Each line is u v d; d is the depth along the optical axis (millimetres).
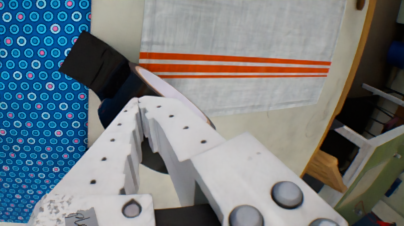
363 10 249
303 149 346
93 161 69
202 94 257
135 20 219
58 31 214
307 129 324
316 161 495
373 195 1002
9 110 237
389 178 977
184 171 54
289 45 250
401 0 1317
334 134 1452
